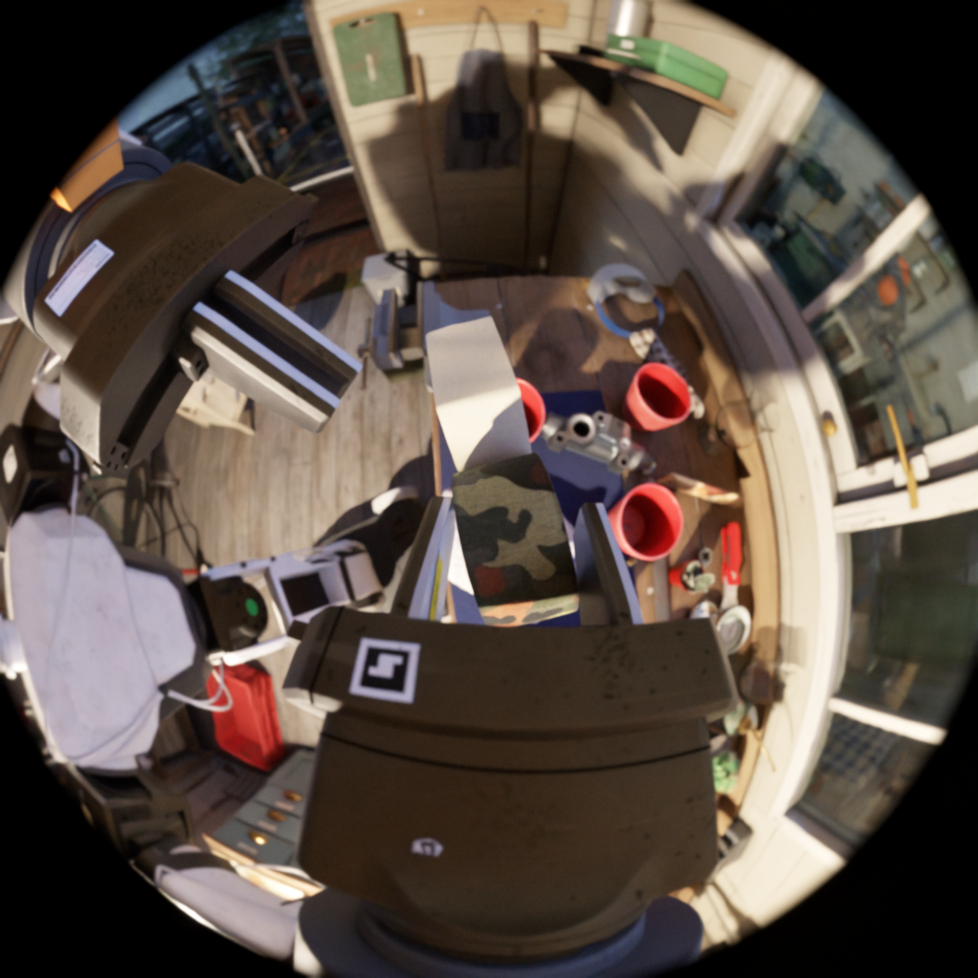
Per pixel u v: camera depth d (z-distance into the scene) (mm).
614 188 674
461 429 140
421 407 1475
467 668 54
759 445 447
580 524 116
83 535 125
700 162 311
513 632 60
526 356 552
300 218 77
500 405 134
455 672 53
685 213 449
